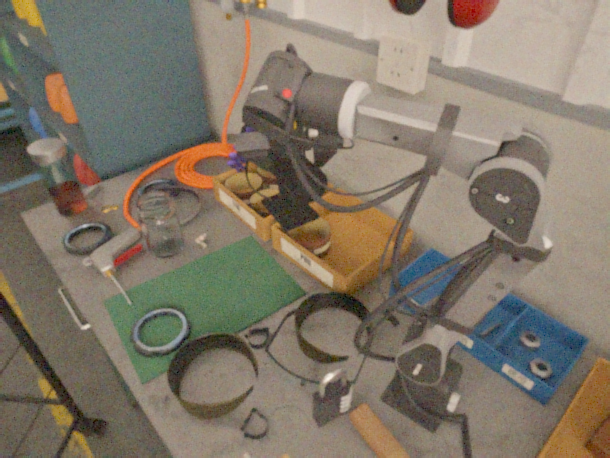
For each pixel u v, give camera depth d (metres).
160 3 1.119
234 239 0.956
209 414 0.634
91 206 1.054
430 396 0.610
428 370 0.558
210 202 1.062
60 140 0.954
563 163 0.650
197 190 1.102
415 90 0.756
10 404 1.568
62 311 1.894
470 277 0.475
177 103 1.284
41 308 1.908
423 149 0.412
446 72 0.728
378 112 0.417
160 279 0.859
